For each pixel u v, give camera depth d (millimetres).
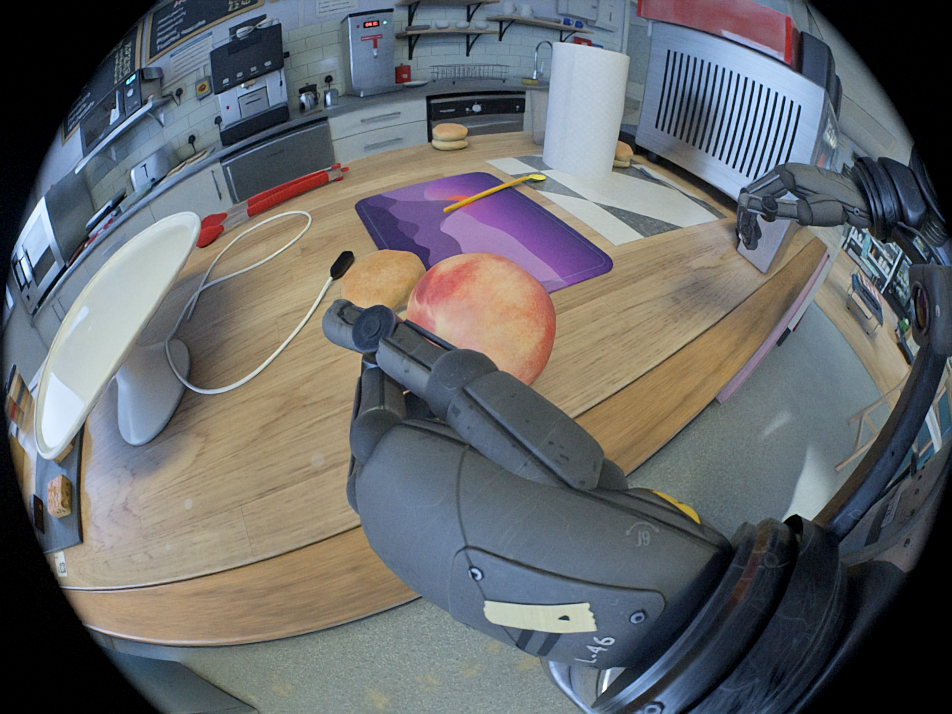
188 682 283
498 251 332
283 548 157
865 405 1194
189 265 349
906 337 1509
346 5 992
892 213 59
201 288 301
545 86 1553
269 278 314
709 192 538
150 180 877
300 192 442
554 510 53
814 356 1474
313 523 170
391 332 86
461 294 178
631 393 234
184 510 156
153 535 134
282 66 869
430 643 735
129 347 108
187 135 1052
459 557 54
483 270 184
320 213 402
